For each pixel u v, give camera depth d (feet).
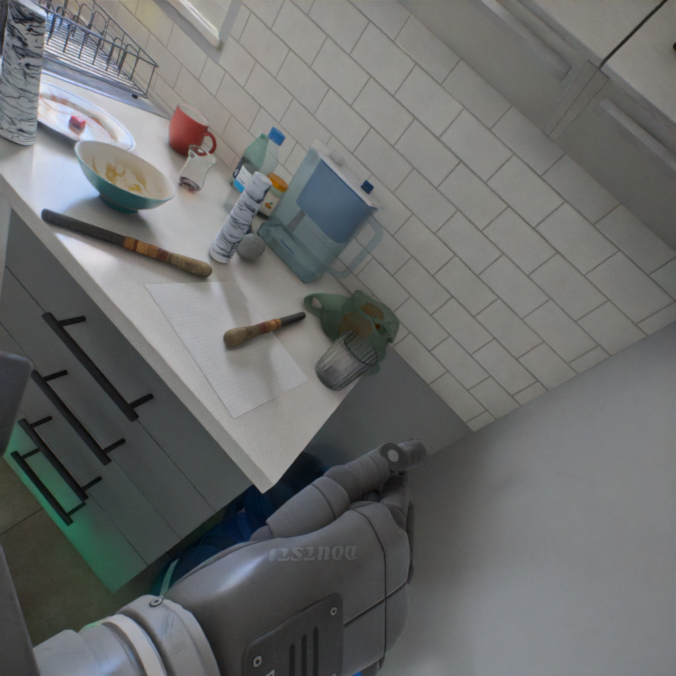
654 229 1.974
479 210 2.383
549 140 2.101
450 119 2.291
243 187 2.348
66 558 2.772
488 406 2.790
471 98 2.206
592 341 2.331
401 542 0.465
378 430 3.370
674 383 1.720
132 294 1.387
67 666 0.256
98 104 2.313
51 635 2.460
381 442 3.399
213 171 2.836
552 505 1.675
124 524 2.063
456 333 2.719
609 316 2.246
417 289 2.746
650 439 1.562
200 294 1.659
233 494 1.461
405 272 2.745
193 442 1.471
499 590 1.516
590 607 1.196
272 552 0.394
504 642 1.319
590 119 1.542
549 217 2.221
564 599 1.282
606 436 1.773
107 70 2.709
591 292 2.248
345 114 2.572
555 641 1.192
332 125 2.638
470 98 2.208
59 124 1.822
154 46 3.106
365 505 0.500
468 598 1.604
